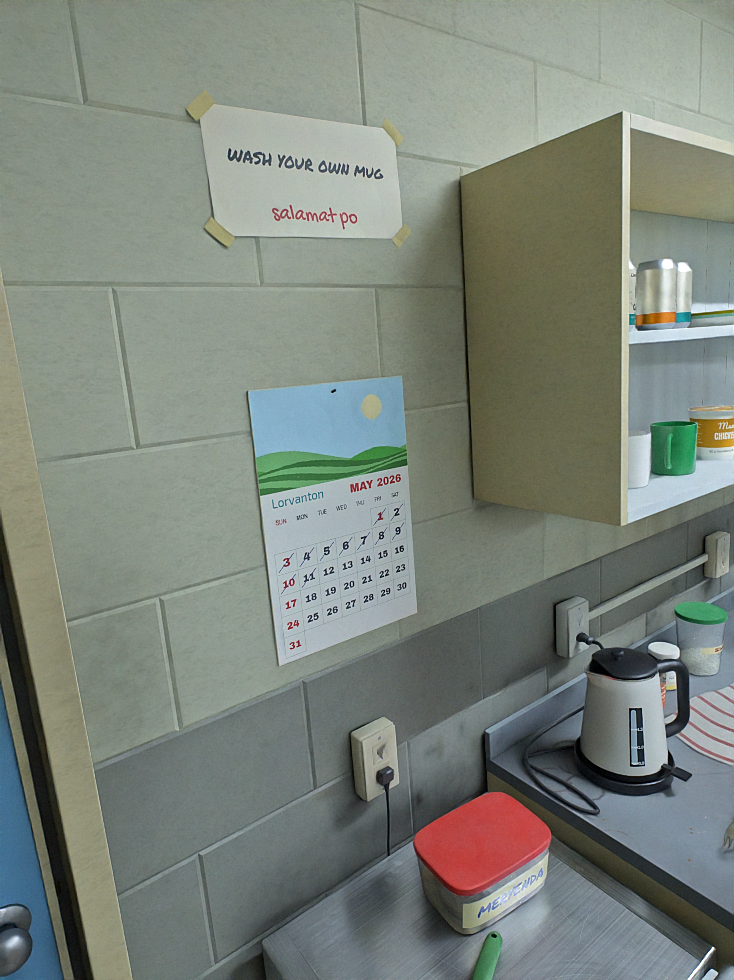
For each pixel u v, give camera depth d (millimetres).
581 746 1200
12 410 684
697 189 1183
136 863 846
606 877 994
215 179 799
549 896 968
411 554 1074
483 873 910
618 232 830
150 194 756
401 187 975
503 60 1072
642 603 1561
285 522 917
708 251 1523
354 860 1083
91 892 799
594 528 1398
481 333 1058
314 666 984
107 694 796
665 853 983
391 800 1119
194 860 898
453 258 1057
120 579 788
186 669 856
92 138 712
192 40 764
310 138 871
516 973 853
